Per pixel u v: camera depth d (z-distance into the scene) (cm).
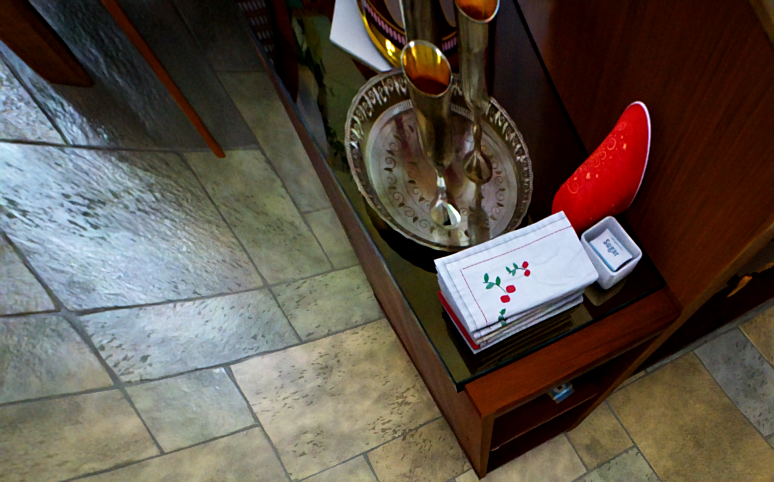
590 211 36.0
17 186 85.4
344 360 85.6
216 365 81.1
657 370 98.0
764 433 96.3
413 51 29.2
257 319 85.3
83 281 82.2
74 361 77.7
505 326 32.4
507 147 40.5
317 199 96.3
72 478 72.3
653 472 89.2
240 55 102.1
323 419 80.9
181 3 102.2
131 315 81.6
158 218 88.2
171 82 85.8
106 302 81.6
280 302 87.3
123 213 87.2
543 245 32.1
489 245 31.3
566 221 33.1
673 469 90.0
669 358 99.4
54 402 75.3
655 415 93.8
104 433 74.7
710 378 99.2
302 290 89.0
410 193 37.7
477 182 39.3
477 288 30.4
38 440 73.3
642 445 90.7
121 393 77.2
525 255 31.7
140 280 83.8
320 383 83.2
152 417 76.5
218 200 91.7
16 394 75.0
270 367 82.5
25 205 84.6
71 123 90.6
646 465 89.3
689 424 94.3
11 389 75.2
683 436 93.1
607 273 36.5
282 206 94.1
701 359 100.7
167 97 95.9
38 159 87.4
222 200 91.8
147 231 87.0
